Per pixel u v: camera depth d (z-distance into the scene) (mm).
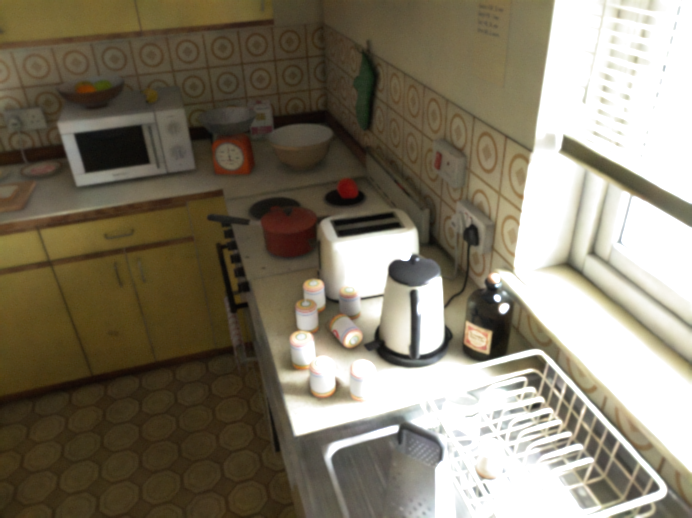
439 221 1731
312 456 1119
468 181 1500
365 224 1513
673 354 1109
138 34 2103
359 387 1209
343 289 1457
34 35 2009
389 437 1160
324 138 2372
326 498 1039
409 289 1235
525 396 1241
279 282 1635
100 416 2423
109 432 2347
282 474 2144
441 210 1701
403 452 978
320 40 2617
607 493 1034
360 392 1216
